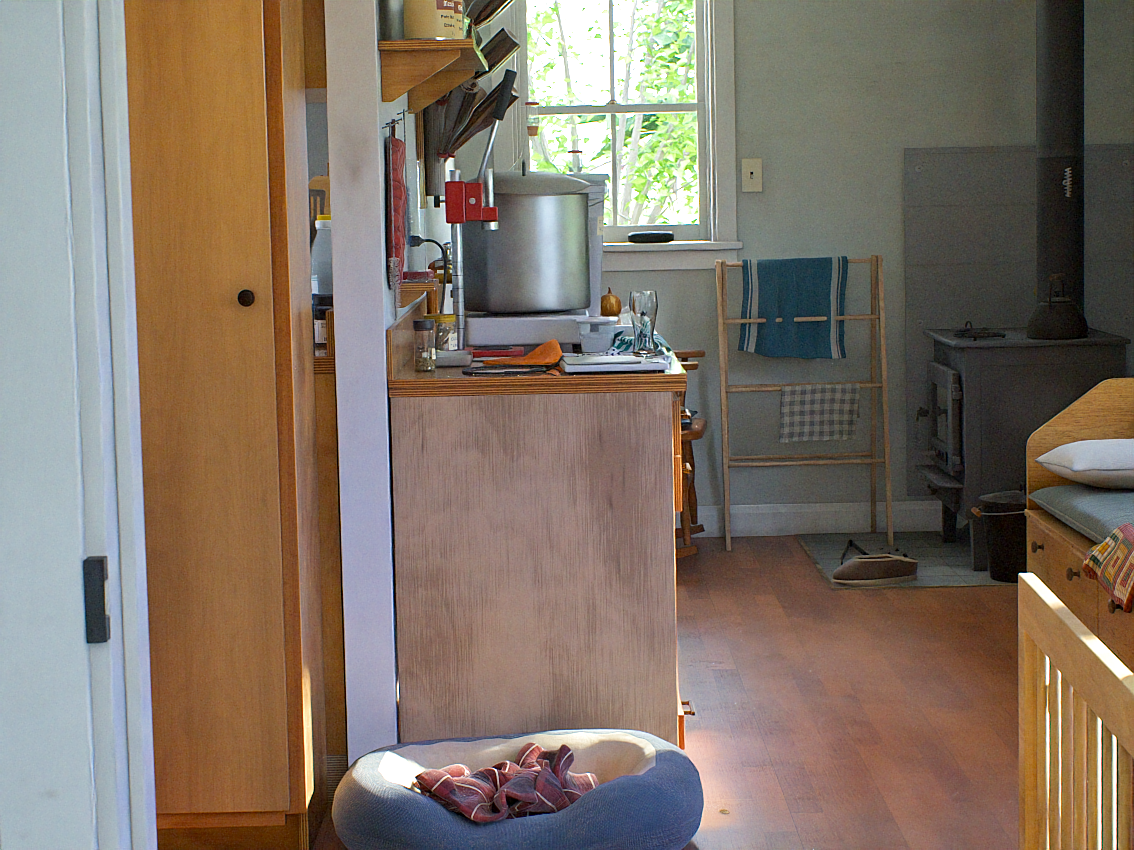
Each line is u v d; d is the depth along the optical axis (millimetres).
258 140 4401
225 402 4449
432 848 4368
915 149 8366
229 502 4467
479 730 4954
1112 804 2363
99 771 1767
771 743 5404
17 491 1730
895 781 5043
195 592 4484
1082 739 2516
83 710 1746
